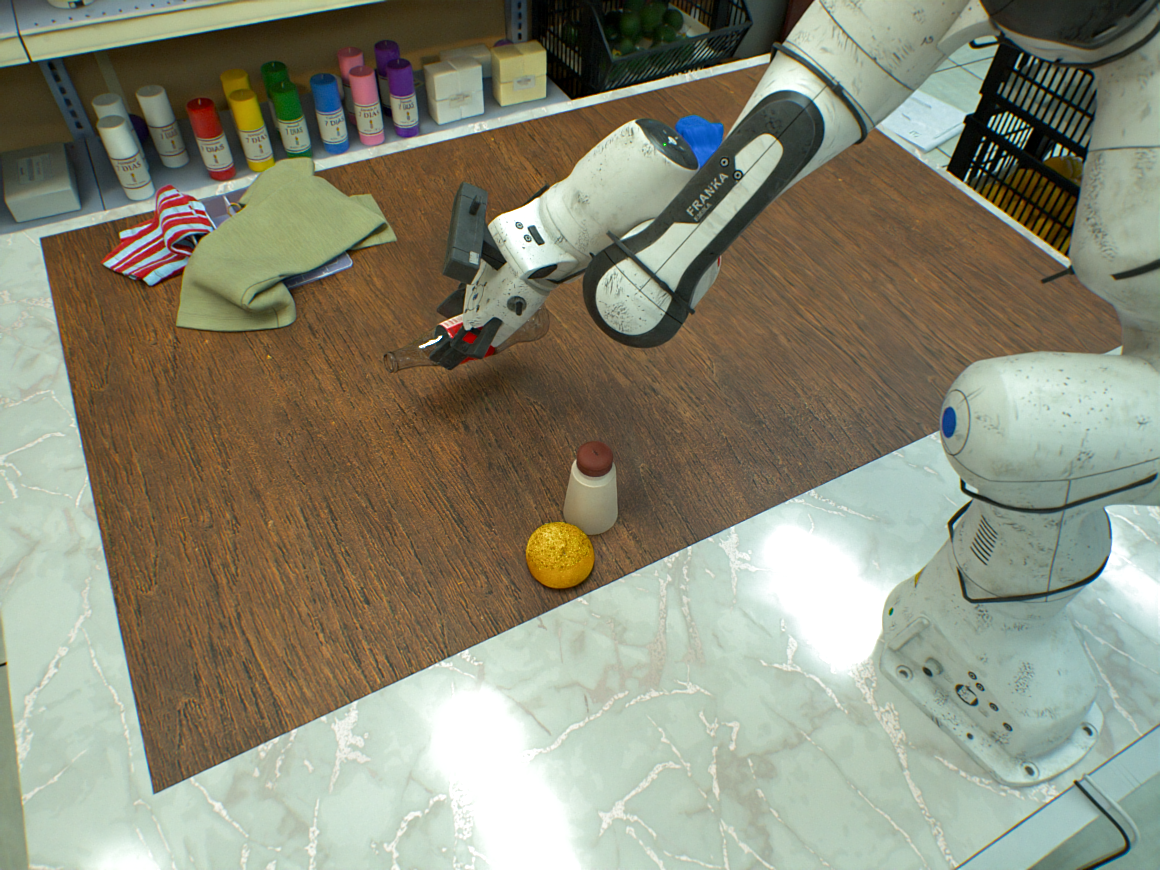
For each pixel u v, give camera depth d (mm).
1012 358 600
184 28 1393
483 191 889
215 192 1312
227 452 983
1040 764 780
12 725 1466
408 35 1969
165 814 729
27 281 1162
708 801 755
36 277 1168
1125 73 545
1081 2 512
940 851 736
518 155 1411
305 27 1847
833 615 881
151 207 1281
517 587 884
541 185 1358
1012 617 730
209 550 897
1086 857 1401
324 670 817
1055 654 754
